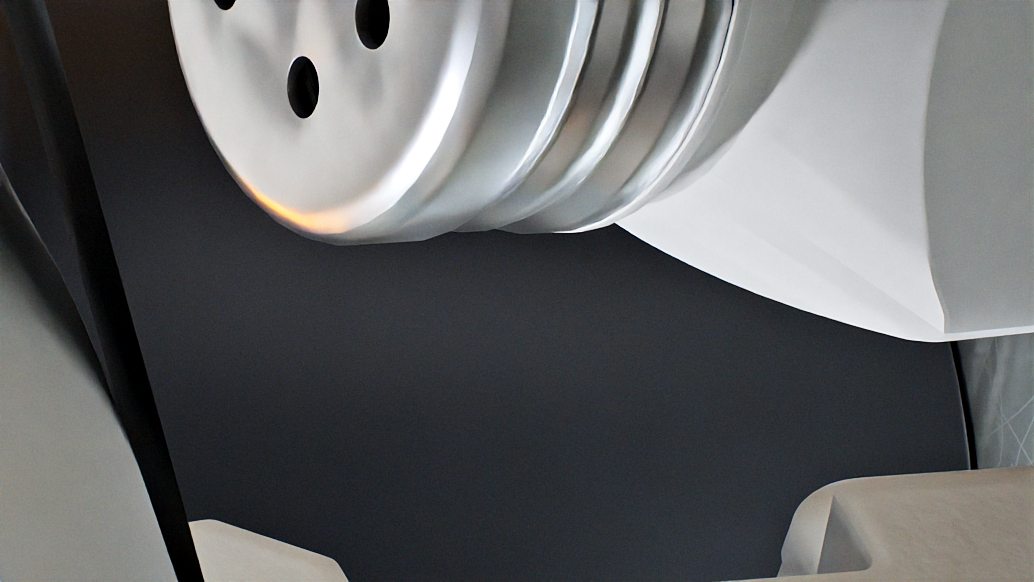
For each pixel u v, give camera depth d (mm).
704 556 225
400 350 207
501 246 215
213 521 67
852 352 237
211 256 198
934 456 241
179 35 173
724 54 154
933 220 164
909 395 240
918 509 64
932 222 164
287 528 200
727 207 167
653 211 171
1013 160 166
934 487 65
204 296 197
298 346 201
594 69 151
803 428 232
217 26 169
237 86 167
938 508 64
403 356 207
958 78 160
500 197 158
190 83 172
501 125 149
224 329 197
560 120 153
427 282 209
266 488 199
